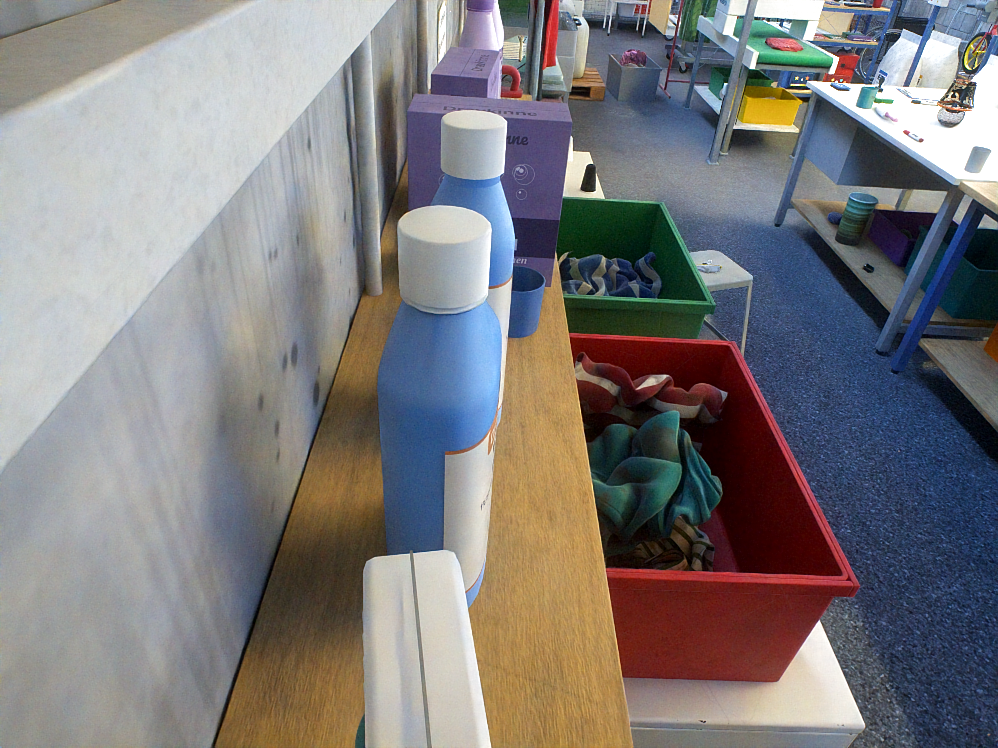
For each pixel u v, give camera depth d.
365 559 0.487
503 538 0.510
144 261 0.188
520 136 0.721
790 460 0.949
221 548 0.382
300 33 0.332
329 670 0.418
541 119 0.711
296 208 0.503
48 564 0.224
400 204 1.011
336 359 0.675
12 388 0.137
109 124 0.168
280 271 0.470
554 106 0.755
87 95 0.158
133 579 0.282
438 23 1.739
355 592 0.465
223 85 0.239
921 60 6.565
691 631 0.852
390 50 0.943
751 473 1.059
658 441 0.992
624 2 9.460
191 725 0.351
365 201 0.721
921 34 7.816
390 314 0.759
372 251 0.756
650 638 0.862
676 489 0.986
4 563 0.203
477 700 0.136
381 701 0.134
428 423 0.346
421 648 0.143
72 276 0.155
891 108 3.531
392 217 0.971
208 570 0.364
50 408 0.149
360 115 0.668
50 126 0.145
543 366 0.695
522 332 0.729
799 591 0.785
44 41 0.185
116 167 0.172
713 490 0.943
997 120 3.460
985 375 2.792
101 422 0.252
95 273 0.165
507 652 0.435
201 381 0.343
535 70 2.952
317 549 0.492
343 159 0.663
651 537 0.934
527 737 0.393
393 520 0.401
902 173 3.687
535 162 0.738
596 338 1.175
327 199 0.603
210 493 0.362
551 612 0.461
